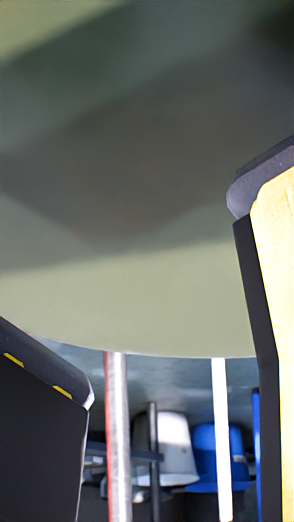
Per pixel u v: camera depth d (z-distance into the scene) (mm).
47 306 211
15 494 155
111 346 223
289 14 137
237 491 5586
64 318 214
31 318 216
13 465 157
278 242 135
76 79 152
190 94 152
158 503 4745
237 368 4411
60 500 161
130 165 168
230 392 4758
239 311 204
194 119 157
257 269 137
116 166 169
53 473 162
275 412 126
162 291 201
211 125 158
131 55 146
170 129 160
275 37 140
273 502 120
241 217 144
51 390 167
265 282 135
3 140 166
